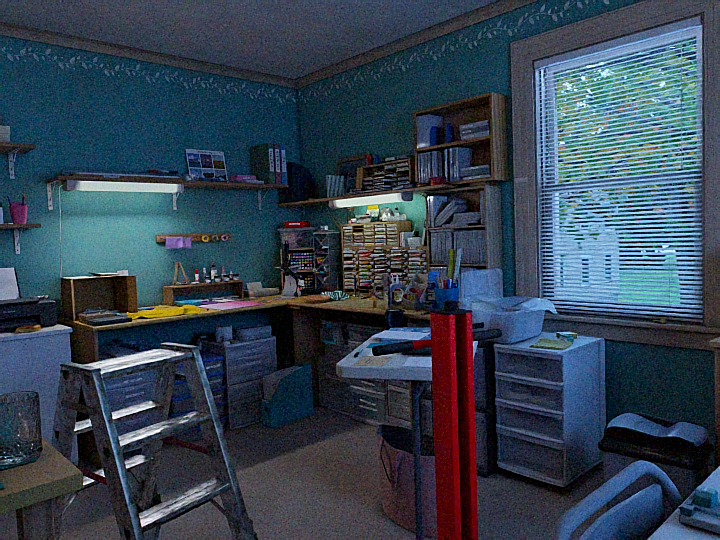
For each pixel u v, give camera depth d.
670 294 2.590
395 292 3.416
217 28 3.275
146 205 3.664
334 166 4.197
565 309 2.998
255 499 2.540
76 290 3.345
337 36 3.485
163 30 3.273
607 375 2.799
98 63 3.448
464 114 3.306
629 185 2.677
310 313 3.865
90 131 3.424
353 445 3.147
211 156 3.961
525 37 2.995
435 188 3.209
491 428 2.678
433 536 2.160
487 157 3.211
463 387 1.176
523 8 2.992
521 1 2.986
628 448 2.014
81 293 3.364
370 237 3.772
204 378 2.114
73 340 3.120
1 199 3.115
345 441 3.213
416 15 3.200
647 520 0.903
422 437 2.381
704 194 2.433
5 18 3.013
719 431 2.022
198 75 3.895
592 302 2.888
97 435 1.811
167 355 2.082
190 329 3.886
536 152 2.995
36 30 3.175
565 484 2.429
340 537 2.191
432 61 3.460
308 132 4.395
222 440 2.076
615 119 2.697
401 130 3.685
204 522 2.350
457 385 1.183
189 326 3.881
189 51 3.650
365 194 3.616
